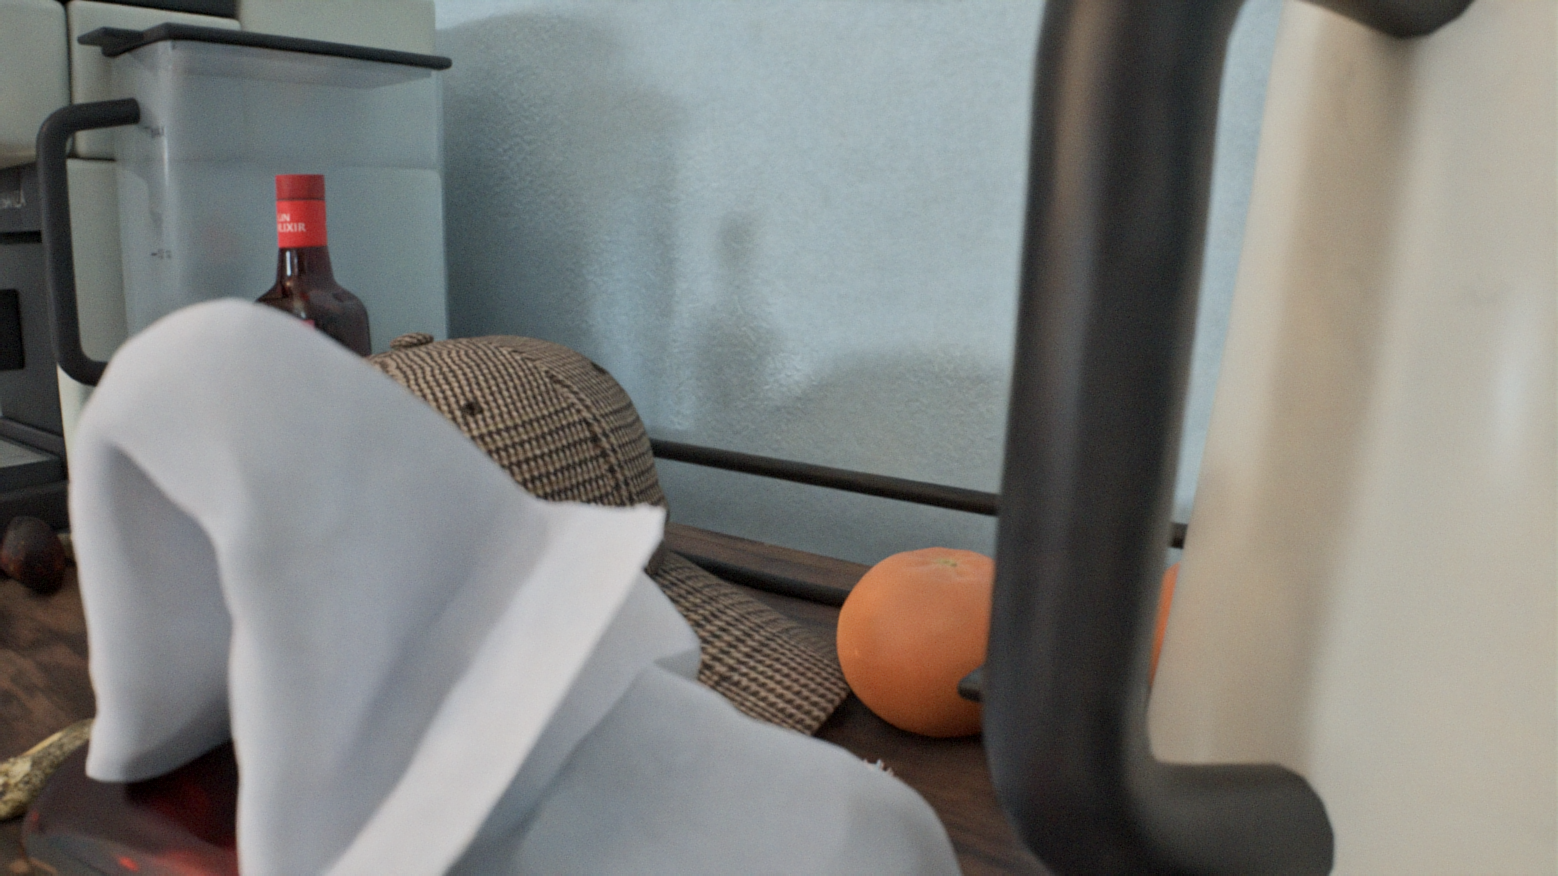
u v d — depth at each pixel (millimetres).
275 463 121
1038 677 132
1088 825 136
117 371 123
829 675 334
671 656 181
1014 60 454
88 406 119
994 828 269
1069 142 122
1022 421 132
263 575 118
